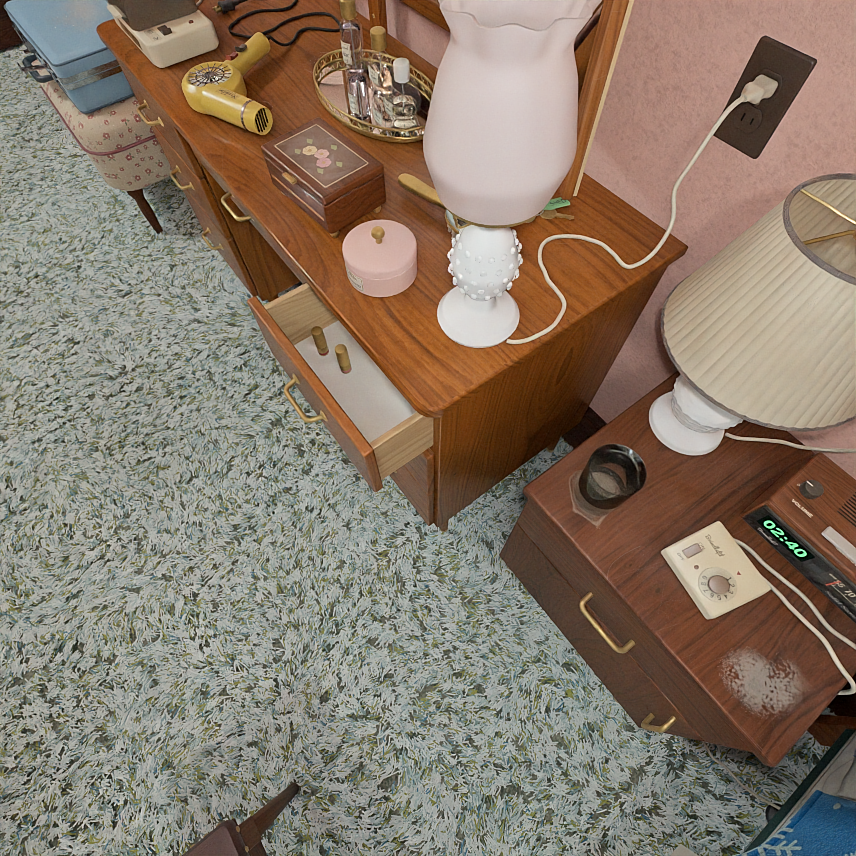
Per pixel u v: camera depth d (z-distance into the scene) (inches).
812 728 41.66
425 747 42.63
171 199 76.28
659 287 34.25
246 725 43.58
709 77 24.68
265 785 41.64
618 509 28.47
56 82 57.82
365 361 33.65
